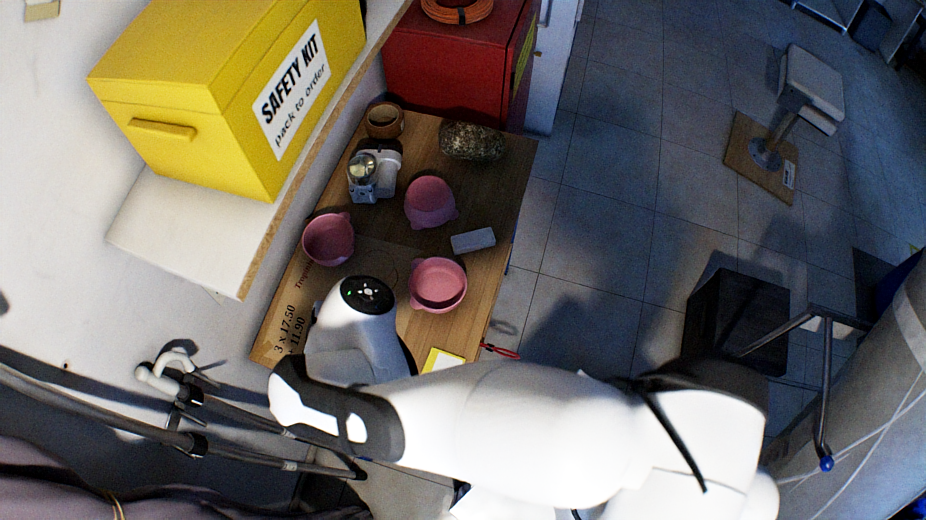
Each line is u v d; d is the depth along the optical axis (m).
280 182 0.542
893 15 2.576
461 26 1.168
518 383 0.335
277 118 0.493
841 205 2.114
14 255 0.365
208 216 0.534
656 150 2.233
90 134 0.452
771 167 2.173
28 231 0.383
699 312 1.709
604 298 1.906
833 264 1.955
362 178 1.105
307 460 1.559
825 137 2.336
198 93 0.370
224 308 0.890
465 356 1.007
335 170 1.213
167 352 0.681
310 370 0.506
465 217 1.150
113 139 0.497
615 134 2.272
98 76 0.382
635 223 2.054
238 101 0.413
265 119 0.470
